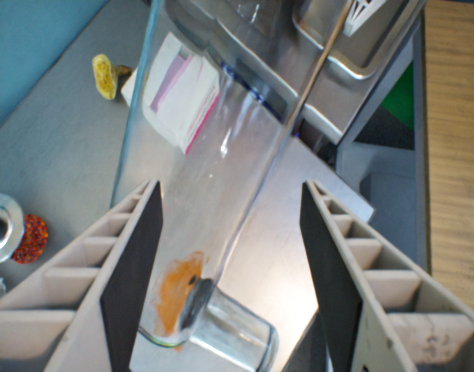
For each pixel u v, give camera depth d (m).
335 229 0.085
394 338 0.054
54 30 0.635
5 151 0.596
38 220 0.553
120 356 0.074
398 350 0.052
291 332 0.524
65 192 0.578
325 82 0.552
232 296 0.537
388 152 1.214
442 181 0.587
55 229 0.564
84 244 0.080
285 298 0.535
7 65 0.593
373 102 0.939
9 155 0.594
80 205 0.573
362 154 1.213
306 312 0.530
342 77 0.554
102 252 0.080
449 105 0.619
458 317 0.059
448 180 0.588
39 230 0.552
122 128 0.603
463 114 0.615
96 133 0.602
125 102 0.615
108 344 0.068
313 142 0.635
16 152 0.595
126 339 0.078
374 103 0.942
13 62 0.599
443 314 0.059
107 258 0.073
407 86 1.433
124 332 0.076
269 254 0.551
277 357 0.516
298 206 0.568
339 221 0.090
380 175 1.090
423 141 0.624
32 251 0.542
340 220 0.090
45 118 0.609
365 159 1.209
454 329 0.057
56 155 0.593
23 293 0.065
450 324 0.057
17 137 0.602
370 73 0.527
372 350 0.059
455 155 0.598
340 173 1.211
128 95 0.540
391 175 1.089
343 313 0.072
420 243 0.600
